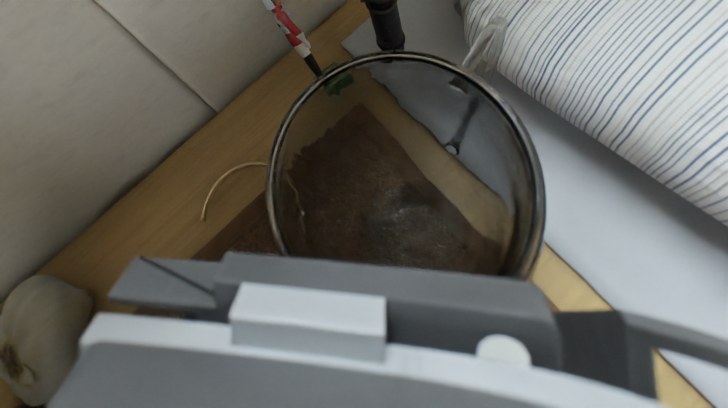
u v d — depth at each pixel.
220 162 0.310
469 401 0.072
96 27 0.237
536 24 0.244
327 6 0.349
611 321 0.090
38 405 0.263
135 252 0.296
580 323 0.104
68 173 0.283
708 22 0.218
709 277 0.233
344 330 0.077
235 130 0.318
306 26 0.347
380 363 0.078
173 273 0.096
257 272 0.089
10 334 0.256
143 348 0.081
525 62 0.246
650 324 0.085
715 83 0.206
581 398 0.074
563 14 0.239
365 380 0.075
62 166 0.277
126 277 0.096
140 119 0.295
